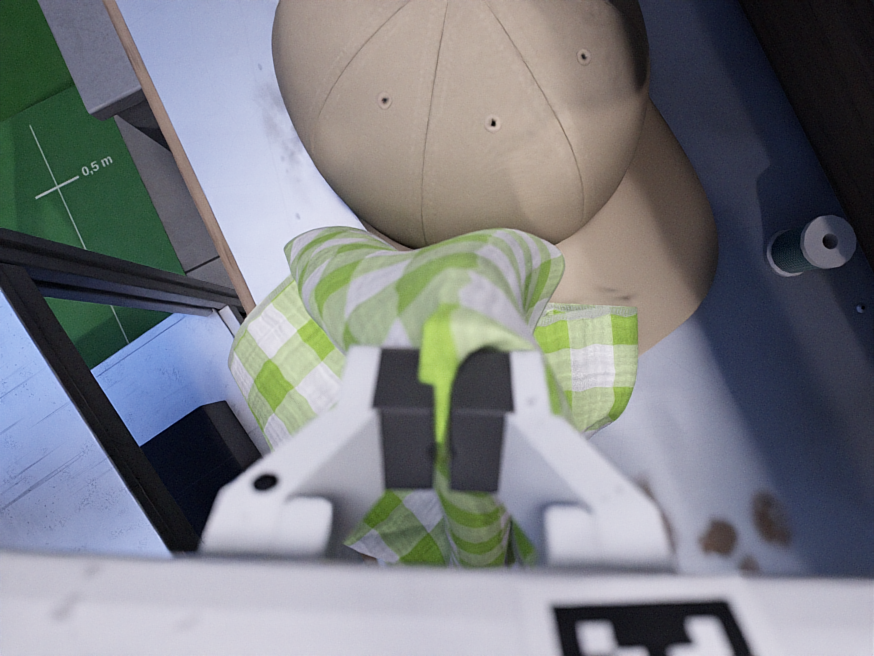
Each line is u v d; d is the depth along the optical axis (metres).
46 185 1.184
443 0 0.234
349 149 0.271
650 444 0.352
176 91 0.359
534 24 0.238
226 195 0.358
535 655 0.055
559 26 0.241
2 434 0.486
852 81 0.305
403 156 0.259
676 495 0.352
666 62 0.356
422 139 0.252
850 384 0.351
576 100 0.248
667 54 0.356
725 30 0.356
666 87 0.356
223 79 0.359
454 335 0.099
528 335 0.125
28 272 0.557
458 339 0.099
